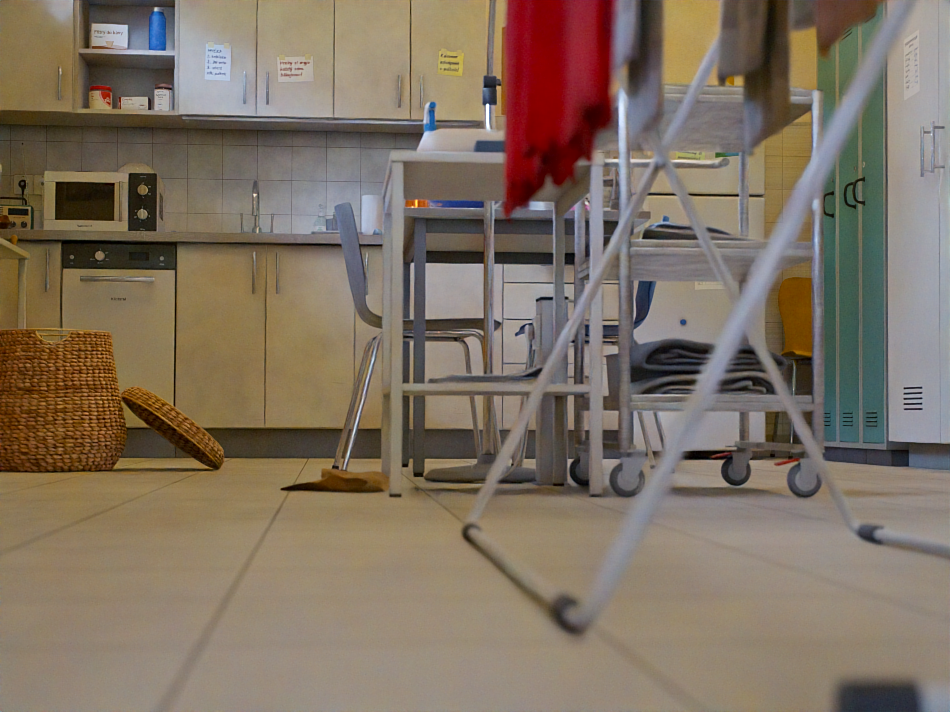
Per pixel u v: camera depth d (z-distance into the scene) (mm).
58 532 2332
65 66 6785
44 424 4843
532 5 1557
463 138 3519
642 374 3852
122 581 1639
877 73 1243
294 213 7173
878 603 1474
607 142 3979
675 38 7362
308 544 2125
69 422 4858
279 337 6582
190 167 7141
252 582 1632
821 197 3483
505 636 1235
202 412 6544
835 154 1238
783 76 2009
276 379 6574
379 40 6902
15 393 4871
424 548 2067
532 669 1074
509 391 3424
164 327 6546
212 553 1979
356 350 6607
